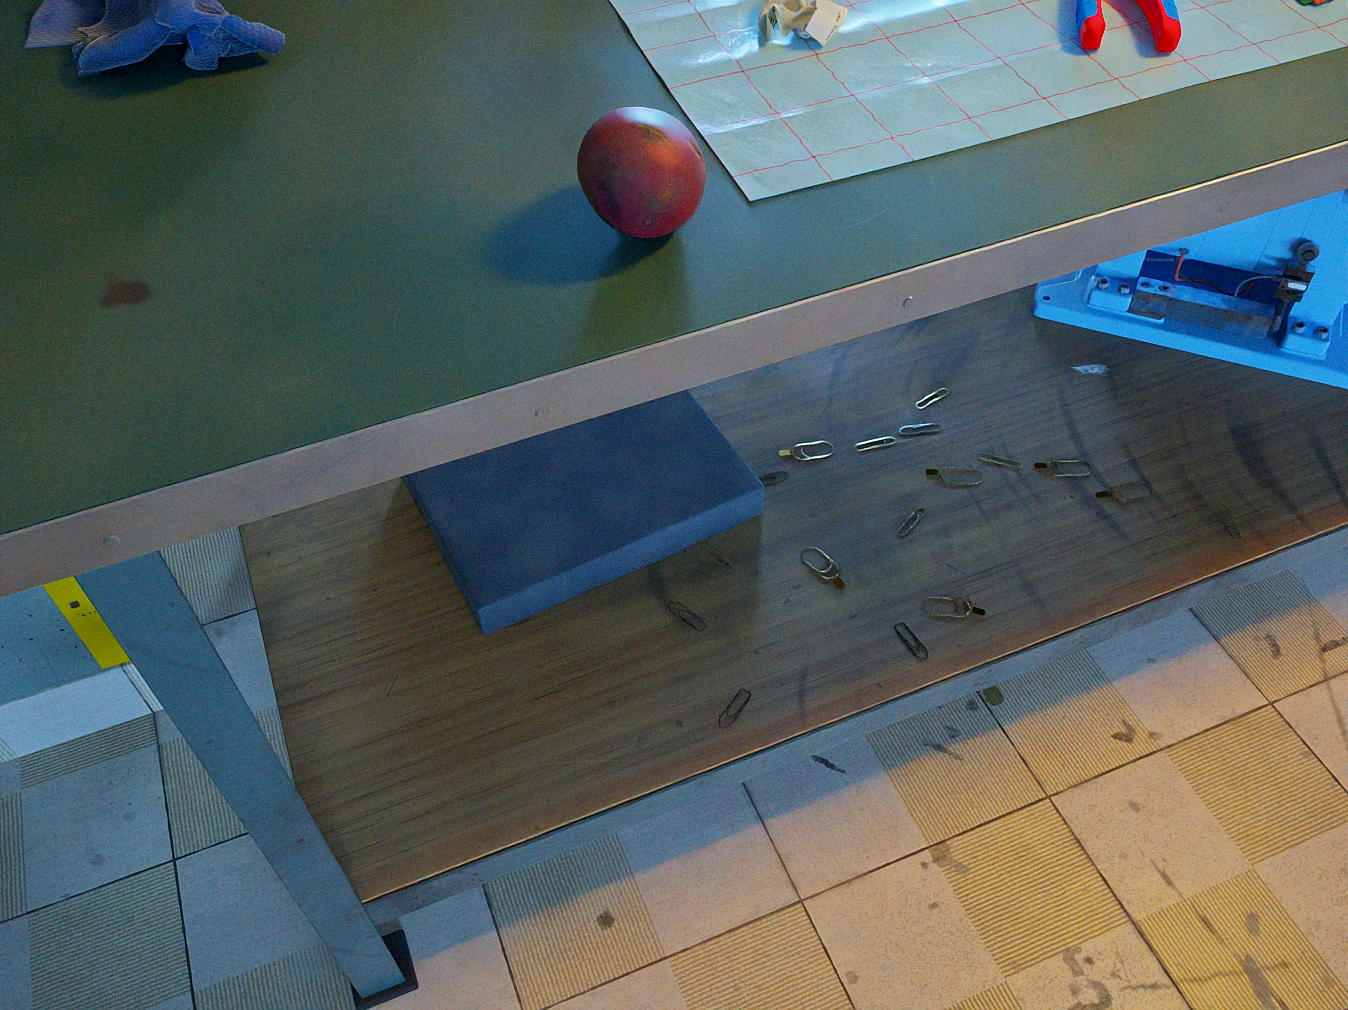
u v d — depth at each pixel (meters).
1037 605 1.236
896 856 1.266
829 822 1.293
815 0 0.804
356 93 0.787
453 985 1.190
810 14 0.808
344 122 0.765
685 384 0.648
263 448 0.577
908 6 0.841
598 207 0.644
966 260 0.664
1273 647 1.424
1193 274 1.544
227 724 0.779
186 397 0.601
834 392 1.449
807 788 1.320
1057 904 1.228
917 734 1.360
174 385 0.607
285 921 1.237
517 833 1.086
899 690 1.174
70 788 1.343
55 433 0.587
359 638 1.231
